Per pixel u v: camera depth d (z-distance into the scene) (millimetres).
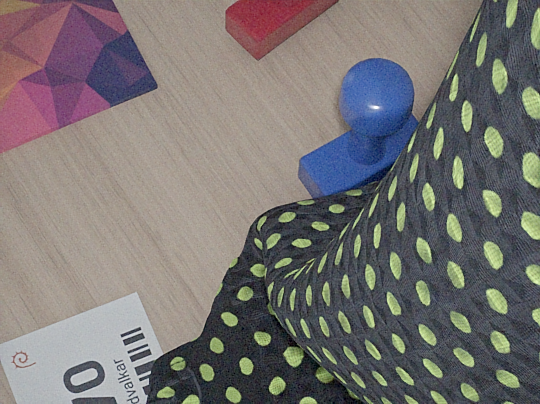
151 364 535
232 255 557
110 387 531
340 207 530
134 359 536
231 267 550
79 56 592
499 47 279
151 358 536
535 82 266
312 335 437
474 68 295
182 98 588
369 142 539
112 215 563
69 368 534
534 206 286
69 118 579
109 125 582
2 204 564
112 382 532
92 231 560
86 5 604
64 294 548
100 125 581
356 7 611
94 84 586
